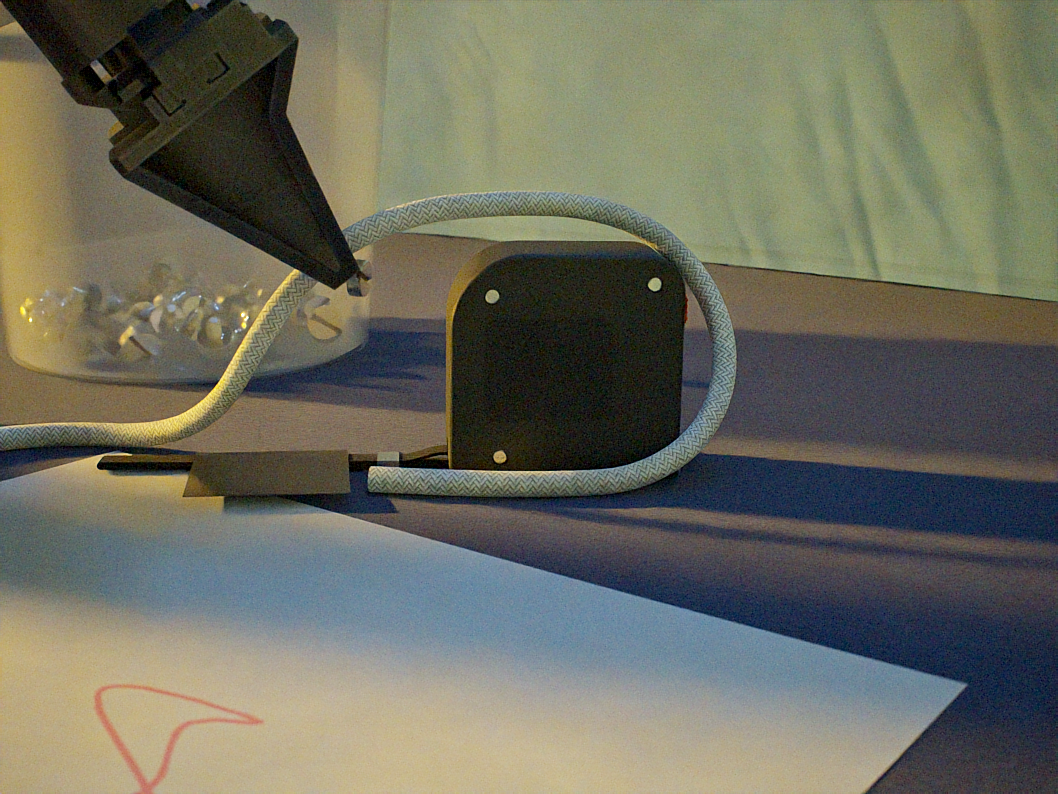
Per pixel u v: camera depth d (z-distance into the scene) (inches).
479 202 17.54
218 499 16.85
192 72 12.85
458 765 10.70
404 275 33.45
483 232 39.95
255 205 16.29
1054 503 17.21
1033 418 21.31
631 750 10.97
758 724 11.42
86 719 11.24
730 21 34.80
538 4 37.42
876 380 23.63
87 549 15.08
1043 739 11.16
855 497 17.38
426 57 39.72
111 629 13.02
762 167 35.15
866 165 33.72
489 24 38.50
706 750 10.98
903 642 13.07
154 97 14.61
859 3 32.99
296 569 14.66
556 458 17.71
